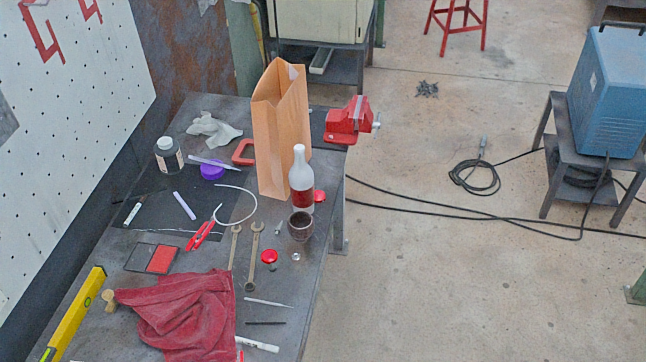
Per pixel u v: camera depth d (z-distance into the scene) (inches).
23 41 52.68
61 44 58.29
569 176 115.97
